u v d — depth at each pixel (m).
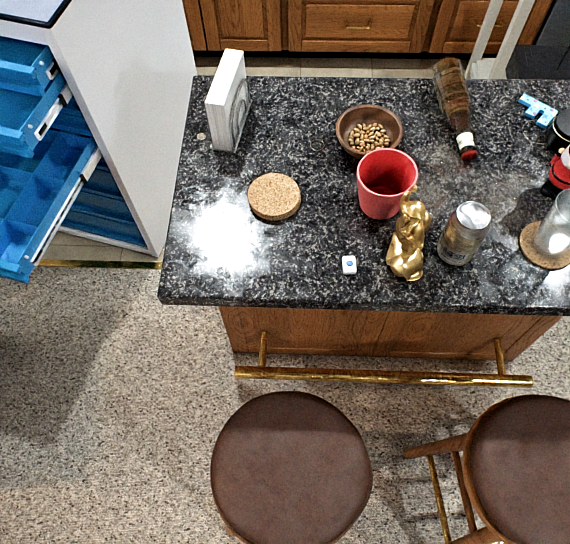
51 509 1.632
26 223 1.419
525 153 1.066
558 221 0.992
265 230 0.996
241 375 1.594
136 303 1.943
